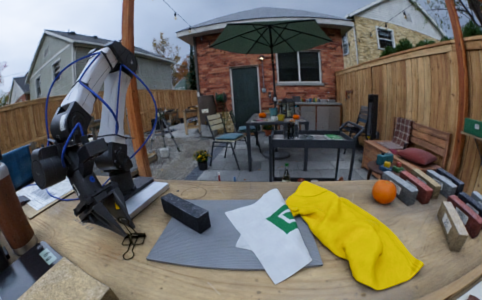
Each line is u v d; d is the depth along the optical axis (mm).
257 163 3146
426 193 288
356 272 192
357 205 364
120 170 428
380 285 166
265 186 506
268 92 5281
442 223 212
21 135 2601
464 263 110
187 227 349
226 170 2946
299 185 466
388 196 322
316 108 4730
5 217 176
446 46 838
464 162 888
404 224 264
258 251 275
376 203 355
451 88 958
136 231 342
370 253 196
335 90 4957
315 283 207
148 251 289
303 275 224
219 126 3207
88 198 261
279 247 270
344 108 4469
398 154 1599
